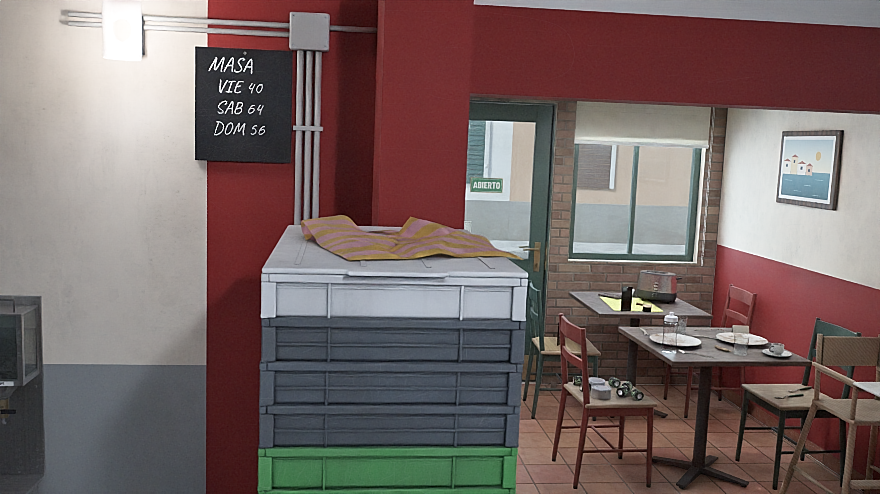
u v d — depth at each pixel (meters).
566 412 5.463
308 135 2.178
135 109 2.144
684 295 6.131
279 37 2.159
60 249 2.169
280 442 1.223
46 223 2.156
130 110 2.143
